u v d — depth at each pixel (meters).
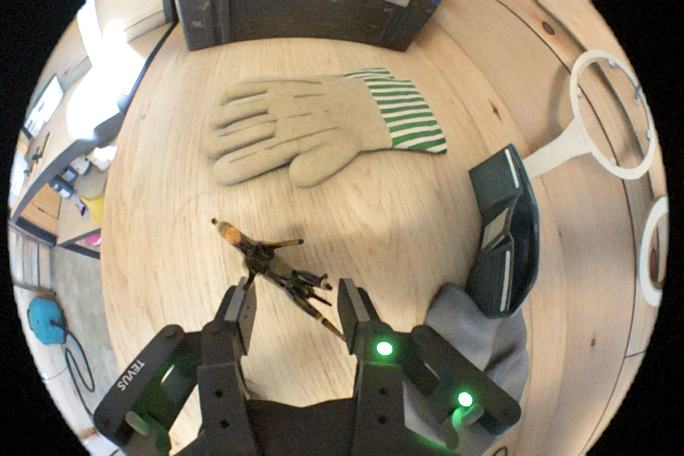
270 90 0.166
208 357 0.051
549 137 0.173
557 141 0.134
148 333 0.108
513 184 0.169
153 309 0.116
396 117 0.198
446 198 0.216
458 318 0.164
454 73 0.291
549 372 0.154
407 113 0.203
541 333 0.193
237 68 0.197
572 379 0.106
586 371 0.082
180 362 0.052
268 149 0.151
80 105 0.121
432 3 0.182
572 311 0.149
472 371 0.052
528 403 0.173
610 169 0.066
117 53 0.169
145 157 0.142
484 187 0.215
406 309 0.170
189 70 0.180
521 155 0.219
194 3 0.114
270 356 0.134
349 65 0.242
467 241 0.209
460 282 0.192
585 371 0.084
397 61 0.280
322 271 0.162
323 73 0.224
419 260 0.186
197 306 0.129
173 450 0.070
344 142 0.168
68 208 0.313
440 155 0.233
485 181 0.213
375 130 0.184
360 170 0.195
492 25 0.176
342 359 0.146
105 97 0.149
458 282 0.192
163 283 0.124
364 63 0.252
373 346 0.067
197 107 0.170
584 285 0.134
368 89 0.198
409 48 0.314
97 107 0.141
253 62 0.205
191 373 0.055
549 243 0.192
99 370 0.434
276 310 0.145
